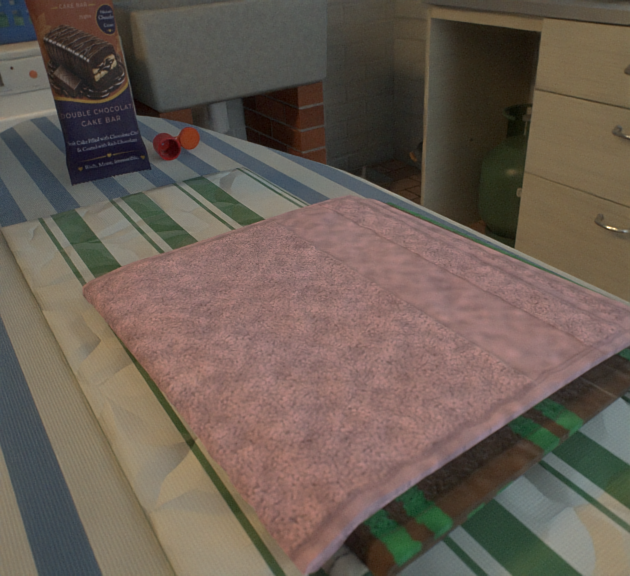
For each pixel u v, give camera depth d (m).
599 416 0.288
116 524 0.251
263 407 0.269
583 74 1.537
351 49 2.763
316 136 2.290
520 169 2.072
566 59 1.563
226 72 1.962
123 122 0.576
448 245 0.397
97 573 0.232
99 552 0.240
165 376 0.295
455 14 1.842
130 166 0.605
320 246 0.399
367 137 3.021
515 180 2.080
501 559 0.227
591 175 1.613
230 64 1.957
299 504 0.229
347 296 0.345
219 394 0.280
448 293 0.343
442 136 2.173
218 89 1.973
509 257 0.389
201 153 0.653
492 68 2.174
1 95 1.551
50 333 0.372
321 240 0.407
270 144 2.478
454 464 0.246
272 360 0.297
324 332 0.316
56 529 0.250
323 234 0.414
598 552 0.228
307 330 0.318
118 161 0.597
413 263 0.375
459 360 0.292
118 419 0.299
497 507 0.247
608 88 1.494
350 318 0.326
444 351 0.298
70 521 0.253
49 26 0.515
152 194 0.549
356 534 0.222
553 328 0.311
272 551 0.233
